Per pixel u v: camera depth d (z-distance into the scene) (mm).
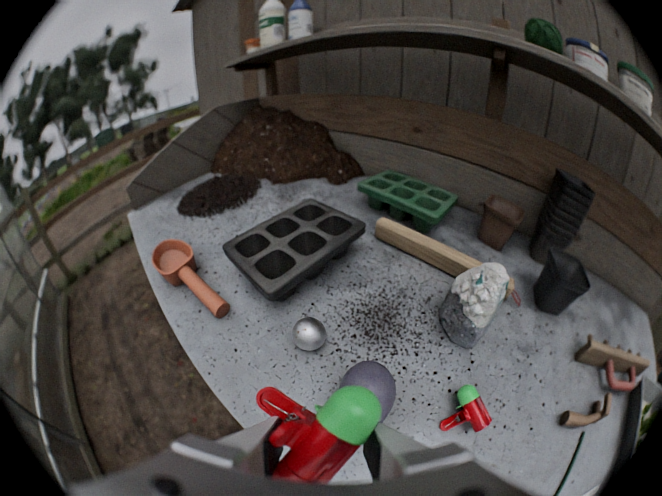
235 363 249
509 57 239
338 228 413
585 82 129
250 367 247
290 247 350
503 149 399
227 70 983
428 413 196
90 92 13953
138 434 570
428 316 303
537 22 124
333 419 69
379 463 56
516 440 136
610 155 231
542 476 73
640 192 224
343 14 501
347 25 441
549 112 332
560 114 306
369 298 332
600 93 118
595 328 212
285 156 669
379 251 416
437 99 526
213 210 550
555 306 254
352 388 80
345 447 65
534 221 419
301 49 487
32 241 782
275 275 351
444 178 542
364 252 415
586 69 103
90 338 928
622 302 223
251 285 354
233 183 615
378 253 412
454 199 453
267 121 718
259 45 561
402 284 353
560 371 185
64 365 586
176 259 385
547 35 126
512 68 332
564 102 278
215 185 600
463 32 219
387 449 53
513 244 425
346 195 590
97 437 410
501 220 368
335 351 268
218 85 1104
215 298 295
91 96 14666
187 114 1969
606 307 236
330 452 63
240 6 655
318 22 564
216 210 528
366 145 642
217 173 768
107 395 668
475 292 222
